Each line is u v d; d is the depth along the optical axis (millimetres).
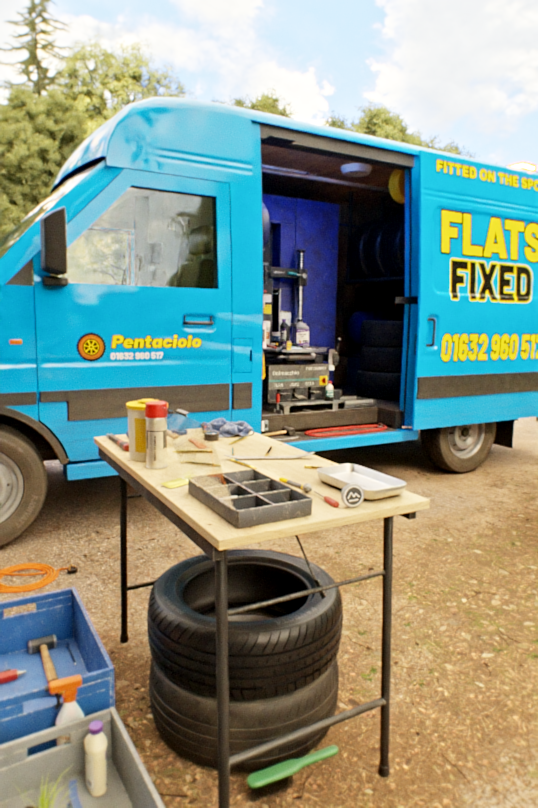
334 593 1809
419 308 4174
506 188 4533
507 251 4596
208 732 1599
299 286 4952
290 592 2134
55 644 2185
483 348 4548
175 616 1653
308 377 4423
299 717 1637
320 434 4144
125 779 1537
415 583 2817
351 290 6268
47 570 2868
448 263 4285
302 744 1658
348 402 4499
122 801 1508
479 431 4953
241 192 3521
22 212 31339
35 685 1972
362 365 5230
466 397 4527
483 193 4408
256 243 3626
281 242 4964
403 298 4357
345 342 6347
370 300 6087
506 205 4542
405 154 4190
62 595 2224
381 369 5050
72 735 1576
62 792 1533
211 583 2143
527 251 4715
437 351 4305
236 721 1586
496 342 4614
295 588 2121
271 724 1600
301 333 4514
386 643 1582
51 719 1664
